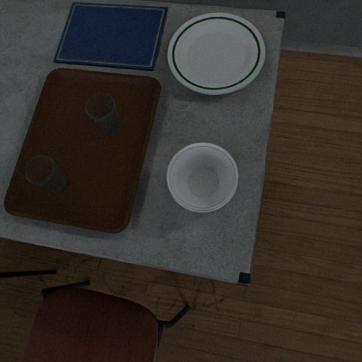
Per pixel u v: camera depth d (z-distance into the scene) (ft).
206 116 3.104
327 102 5.650
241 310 4.875
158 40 3.382
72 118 3.233
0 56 3.561
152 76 3.288
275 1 6.348
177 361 4.773
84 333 3.604
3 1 3.787
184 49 3.271
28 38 3.590
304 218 5.150
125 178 3.001
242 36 3.239
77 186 3.028
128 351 3.505
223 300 4.940
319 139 5.481
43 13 3.669
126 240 2.855
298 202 5.228
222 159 2.792
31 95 3.375
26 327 5.125
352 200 5.149
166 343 4.856
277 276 4.954
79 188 3.020
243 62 3.181
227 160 2.745
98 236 2.891
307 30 6.092
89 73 3.289
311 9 6.213
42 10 3.683
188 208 2.671
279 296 4.874
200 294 4.998
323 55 5.912
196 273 2.723
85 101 3.272
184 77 3.150
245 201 2.843
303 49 5.979
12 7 3.745
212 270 2.713
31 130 3.177
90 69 3.389
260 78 3.158
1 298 5.291
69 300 3.720
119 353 3.510
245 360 4.685
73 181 3.046
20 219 3.010
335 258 4.938
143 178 2.997
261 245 5.104
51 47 3.522
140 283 5.134
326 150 5.416
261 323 4.798
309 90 5.747
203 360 4.741
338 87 5.707
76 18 3.577
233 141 3.007
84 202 2.978
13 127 3.291
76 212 2.959
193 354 4.777
